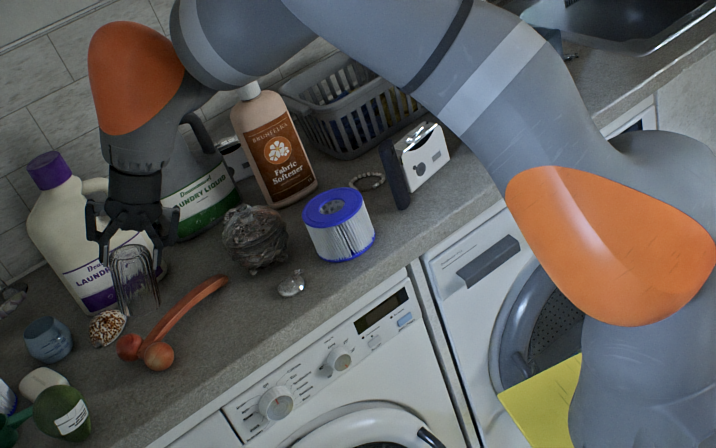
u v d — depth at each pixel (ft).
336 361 3.922
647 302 2.272
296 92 5.033
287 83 4.973
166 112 3.272
